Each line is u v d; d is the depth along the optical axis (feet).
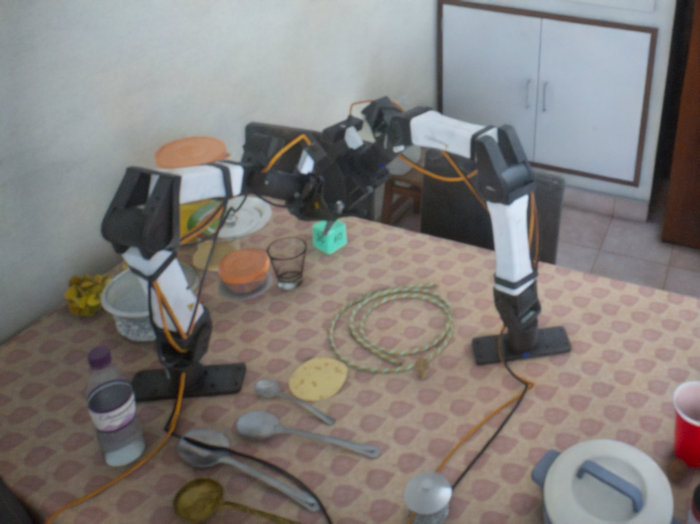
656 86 9.814
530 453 3.826
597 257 9.635
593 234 10.158
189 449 3.691
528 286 4.484
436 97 10.982
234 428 3.857
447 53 10.606
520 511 3.493
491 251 5.584
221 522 3.333
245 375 4.226
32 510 3.353
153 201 3.517
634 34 9.595
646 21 9.537
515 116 10.616
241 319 4.684
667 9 9.391
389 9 9.035
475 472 3.693
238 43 6.347
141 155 5.445
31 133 4.506
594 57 9.892
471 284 5.184
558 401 4.185
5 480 3.435
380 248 5.538
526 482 3.653
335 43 7.925
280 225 5.752
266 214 5.146
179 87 5.729
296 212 4.676
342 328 4.667
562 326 4.757
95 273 5.174
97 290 4.666
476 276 5.277
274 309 4.798
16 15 4.285
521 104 10.513
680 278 9.284
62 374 4.120
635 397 4.242
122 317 4.371
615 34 9.679
